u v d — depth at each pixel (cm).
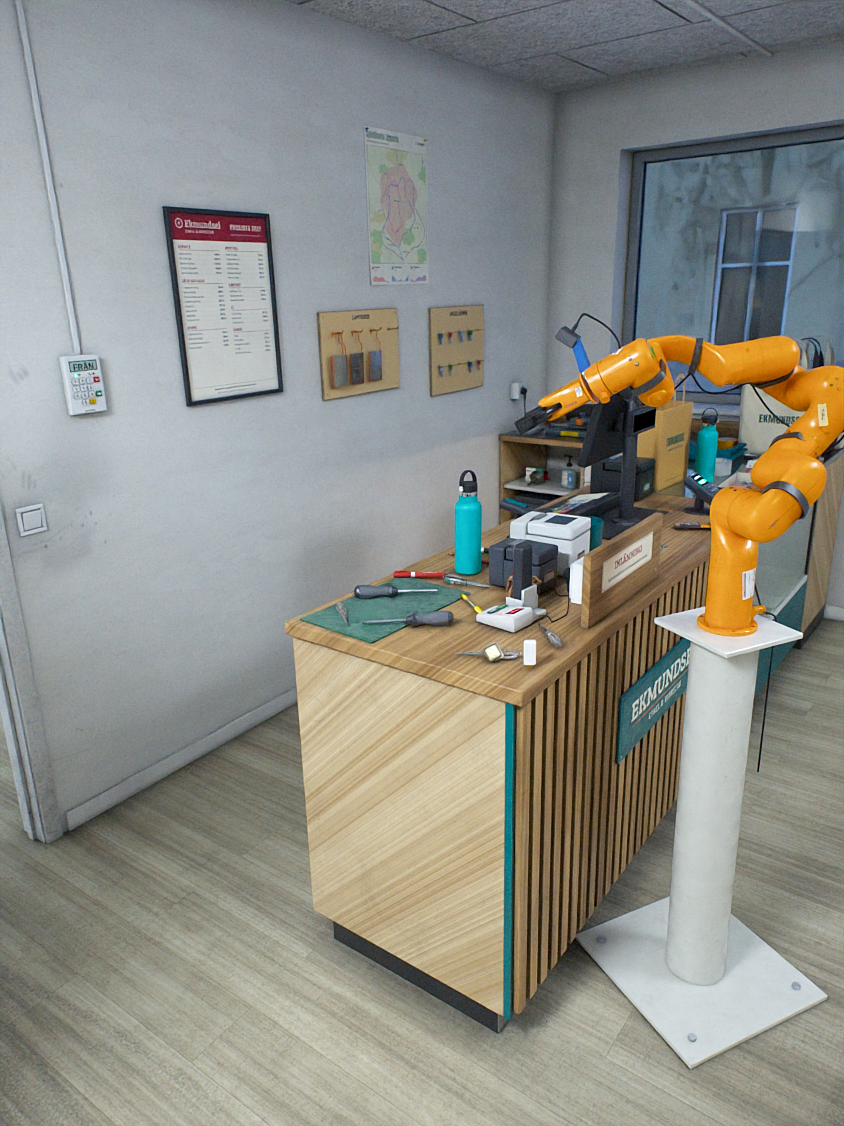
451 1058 192.5
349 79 320.5
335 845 212.7
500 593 213.2
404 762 189.0
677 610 235.7
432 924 198.5
